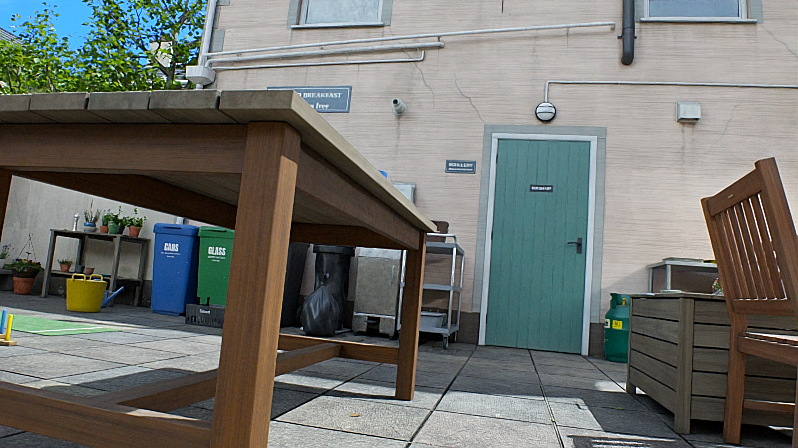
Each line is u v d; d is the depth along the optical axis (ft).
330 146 3.259
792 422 5.978
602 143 15.956
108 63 25.670
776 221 4.458
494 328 15.882
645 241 15.308
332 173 3.733
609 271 15.406
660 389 7.135
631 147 15.775
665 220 15.270
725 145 15.198
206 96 2.711
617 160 15.810
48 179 3.800
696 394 6.258
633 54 15.830
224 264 16.040
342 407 6.312
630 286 15.220
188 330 12.729
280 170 2.768
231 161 2.883
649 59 16.029
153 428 2.755
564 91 16.454
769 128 14.993
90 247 19.400
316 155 3.417
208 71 18.812
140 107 2.804
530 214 16.142
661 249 15.181
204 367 8.050
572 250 15.724
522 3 17.166
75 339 9.433
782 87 15.069
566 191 16.010
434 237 14.295
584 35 16.573
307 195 3.396
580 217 15.812
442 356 12.234
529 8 17.090
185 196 5.485
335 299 15.787
